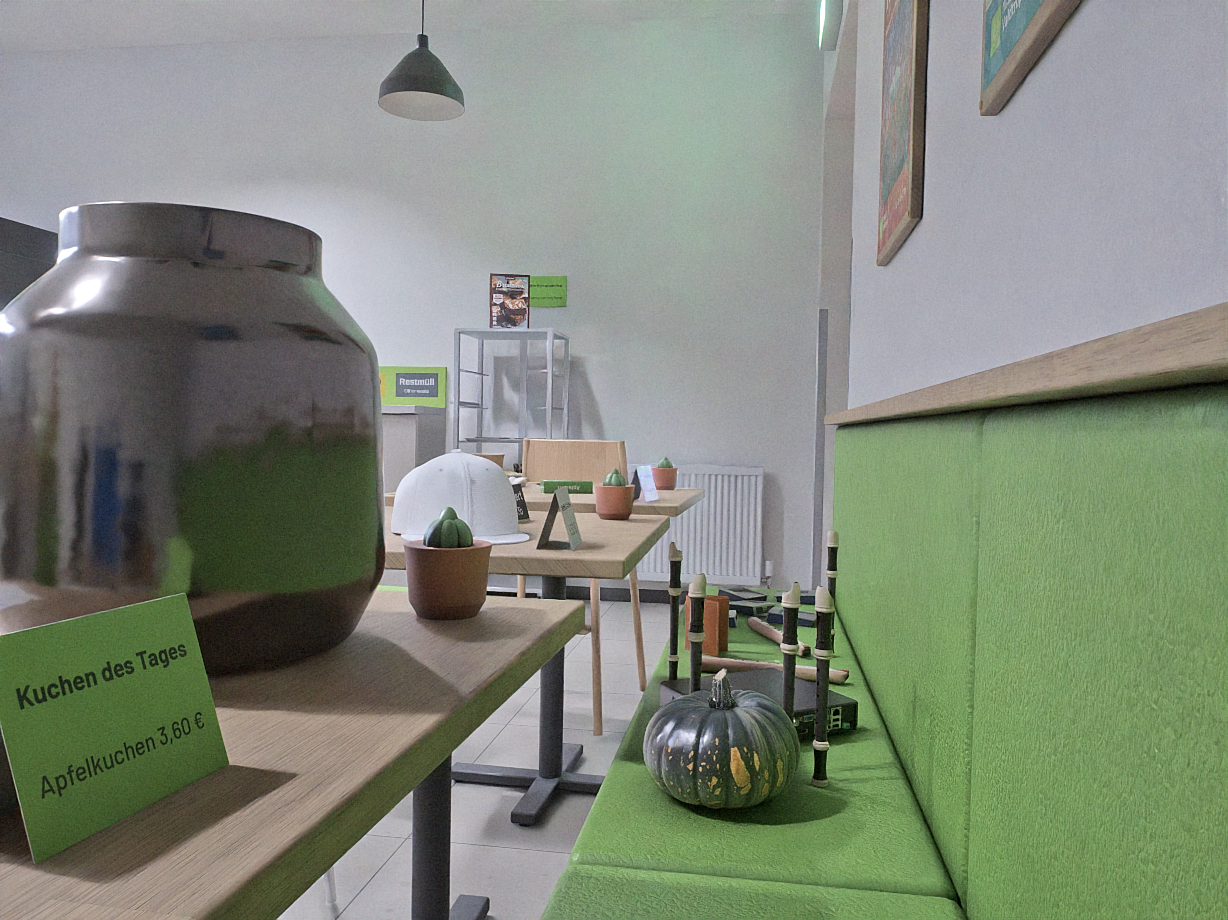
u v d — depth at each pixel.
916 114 1.569
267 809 0.364
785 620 1.159
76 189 5.290
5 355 0.523
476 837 2.022
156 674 0.387
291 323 0.553
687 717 1.058
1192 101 0.581
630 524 1.512
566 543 1.241
